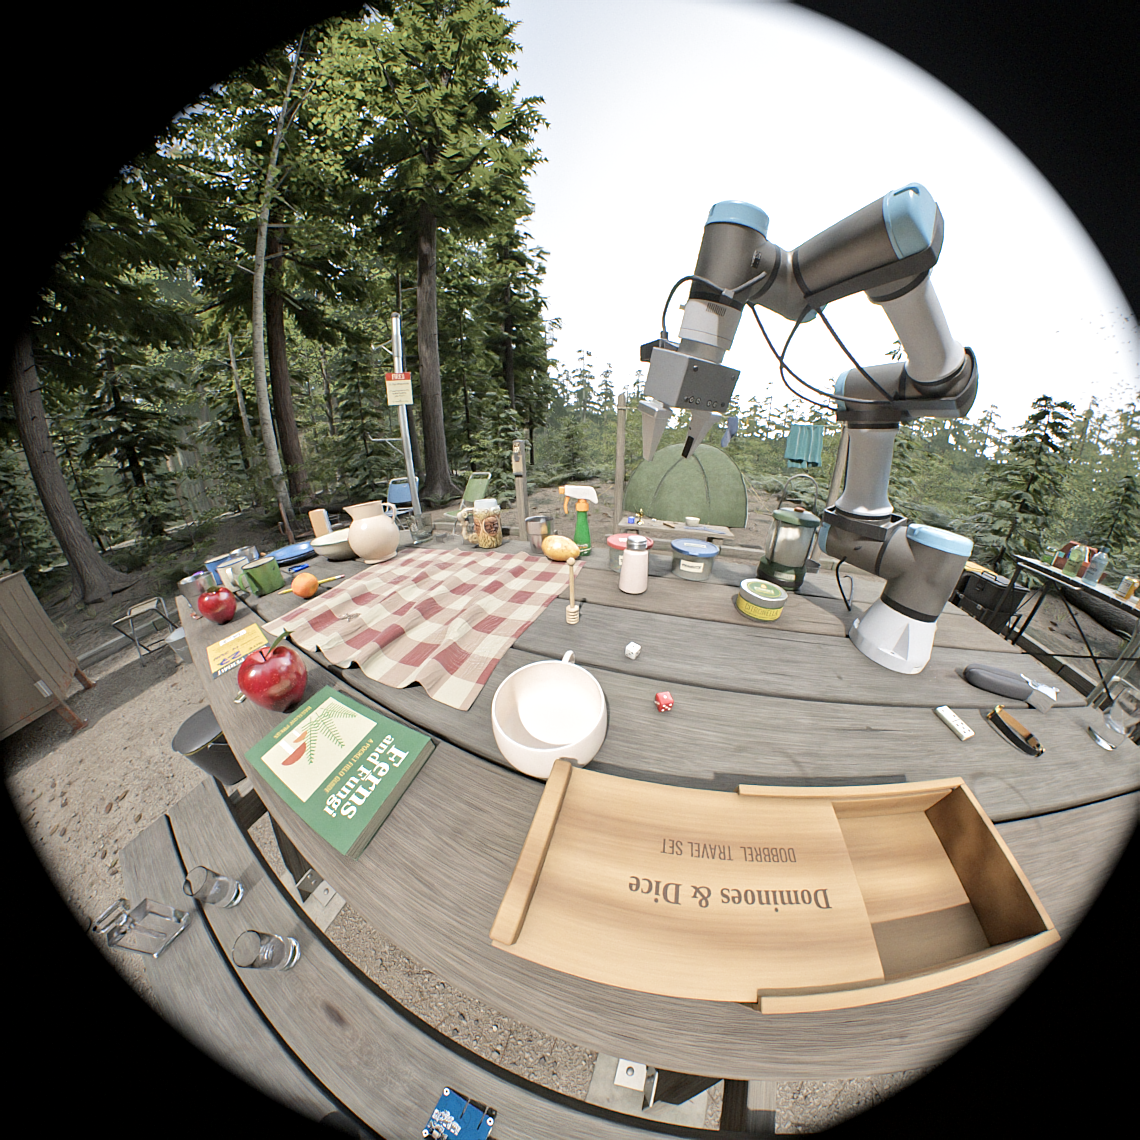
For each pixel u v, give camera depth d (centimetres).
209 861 16.0
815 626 37.8
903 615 25.6
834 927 5.8
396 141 199.4
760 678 28.9
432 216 358.9
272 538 349.1
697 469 416.9
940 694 20.6
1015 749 10.7
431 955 7.6
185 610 36.7
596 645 36.2
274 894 17.1
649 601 47.3
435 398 559.4
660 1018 5.3
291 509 367.1
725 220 13.2
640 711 25.9
